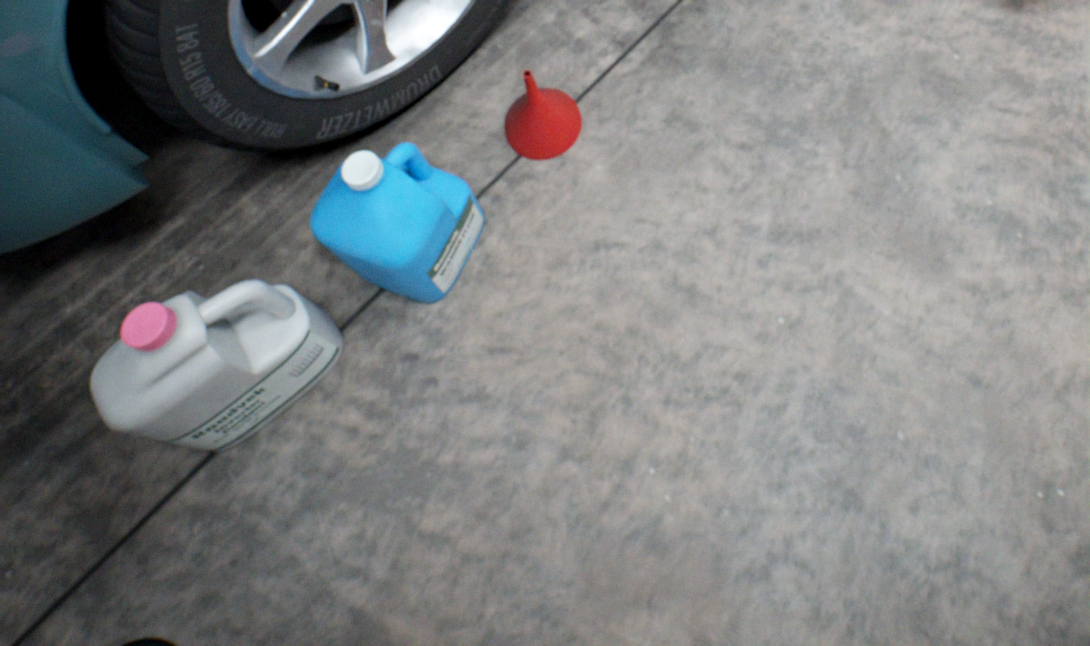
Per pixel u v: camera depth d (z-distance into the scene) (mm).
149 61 811
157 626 863
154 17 784
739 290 1077
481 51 1298
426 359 1024
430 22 1184
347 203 916
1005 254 1108
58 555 900
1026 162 1189
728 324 1051
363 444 967
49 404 989
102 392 792
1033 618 872
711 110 1237
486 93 1252
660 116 1230
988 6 1357
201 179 1165
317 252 1103
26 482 941
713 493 939
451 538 912
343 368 1017
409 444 967
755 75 1275
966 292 1077
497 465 955
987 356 1030
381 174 908
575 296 1071
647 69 1280
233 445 956
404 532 915
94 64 1278
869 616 873
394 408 990
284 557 900
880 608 877
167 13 790
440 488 940
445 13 1191
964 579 892
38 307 1058
